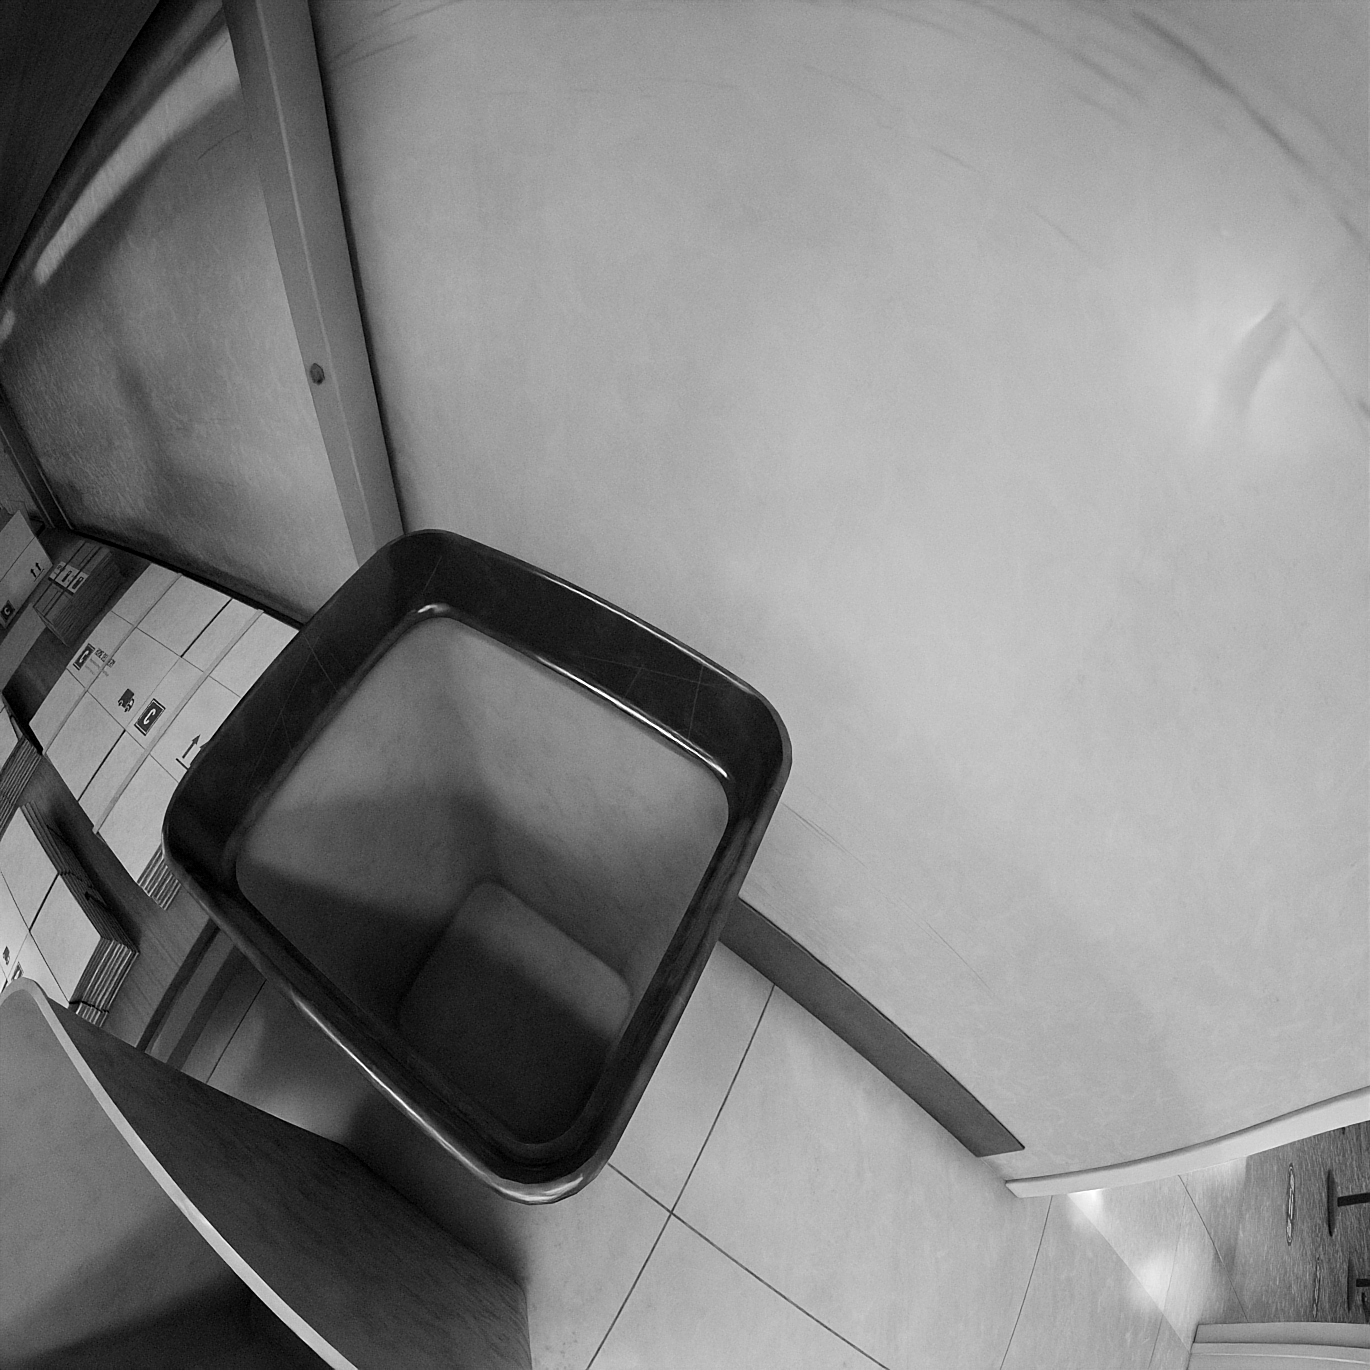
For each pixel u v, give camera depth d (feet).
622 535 1.103
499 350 0.840
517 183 0.469
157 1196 1.179
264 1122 1.294
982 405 0.407
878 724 1.037
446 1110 0.820
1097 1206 1.822
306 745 1.080
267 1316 1.839
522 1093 2.072
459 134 0.373
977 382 0.382
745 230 0.413
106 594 2.234
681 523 0.989
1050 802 0.806
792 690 1.141
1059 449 0.346
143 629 1.852
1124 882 0.733
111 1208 1.017
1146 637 0.407
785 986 2.130
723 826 1.149
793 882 1.658
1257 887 0.359
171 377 1.203
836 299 0.436
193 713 1.670
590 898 1.870
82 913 1.425
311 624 0.954
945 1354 1.731
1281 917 0.304
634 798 1.327
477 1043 2.125
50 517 2.778
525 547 1.299
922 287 0.319
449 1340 0.821
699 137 0.283
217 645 1.766
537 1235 1.943
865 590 0.833
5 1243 0.696
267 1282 0.530
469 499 1.256
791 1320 1.827
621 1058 0.889
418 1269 1.120
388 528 1.370
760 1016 2.150
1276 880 0.297
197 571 2.552
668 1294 1.875
